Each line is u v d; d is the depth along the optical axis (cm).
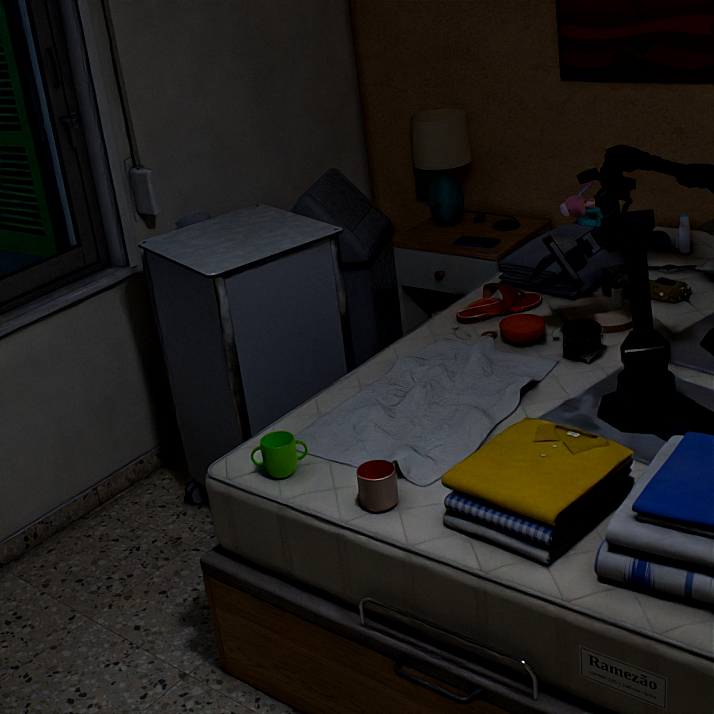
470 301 304.8
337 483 224.2
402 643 207.1
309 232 290.5
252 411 287.9
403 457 222.7
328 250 289.0
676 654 164.4
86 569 309.0
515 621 186.3
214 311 278.4
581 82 345.4
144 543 317.4
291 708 242.7
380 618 215.3
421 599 201.8
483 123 377.8
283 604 228.8
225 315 275.5
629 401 224.1
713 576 166.7
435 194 378.2
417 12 380.1
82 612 289.6
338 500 217.9
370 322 343.1
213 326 281.9
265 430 253.9
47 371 320.8
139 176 329.6
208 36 350.0
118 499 343.9
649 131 335.0
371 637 211.5
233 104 362.9
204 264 278.9
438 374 254.9
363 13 396.9
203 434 312.2
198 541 314.2
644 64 325.3
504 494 191.5
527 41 353.8
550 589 181.2
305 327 290.9
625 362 224.2
